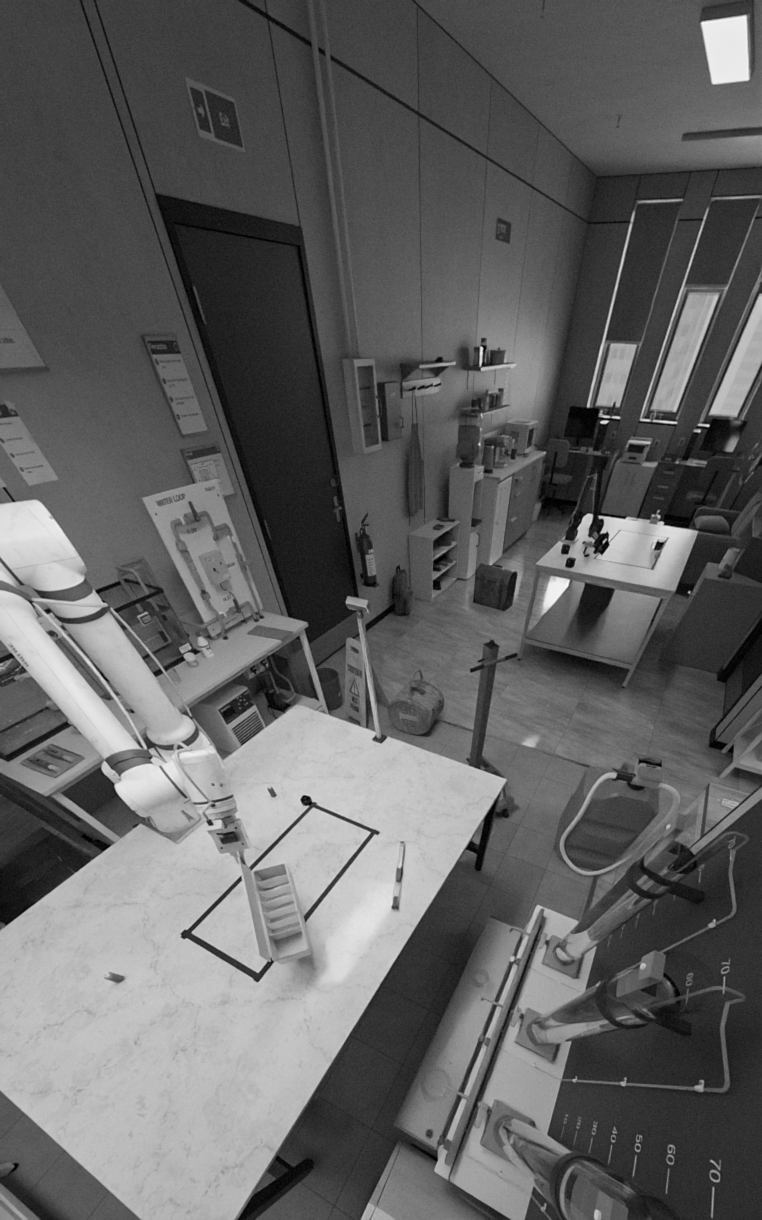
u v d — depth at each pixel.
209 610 2.127
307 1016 1.032
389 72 2.121
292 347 2.235
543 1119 1.100
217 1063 0.964
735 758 2.630
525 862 2.282
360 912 1.217
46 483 1.589
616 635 3.497
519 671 3.537
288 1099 0.922
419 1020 1.755
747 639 3.172
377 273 2.521
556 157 3.677
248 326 2.002
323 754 1.653
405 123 2.305
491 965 1.656
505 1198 0.999
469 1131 1.081
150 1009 1.035
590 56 2.481
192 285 1.742
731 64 2.430
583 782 1.969
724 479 5.304
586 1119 0.876
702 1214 0.461
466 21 2.227
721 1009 0.587
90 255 1.461
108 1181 0.829
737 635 3.285
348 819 1.441
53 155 1.310
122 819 2.196
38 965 1.099
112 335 1.591
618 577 2.829
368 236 2.373
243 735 2.402
